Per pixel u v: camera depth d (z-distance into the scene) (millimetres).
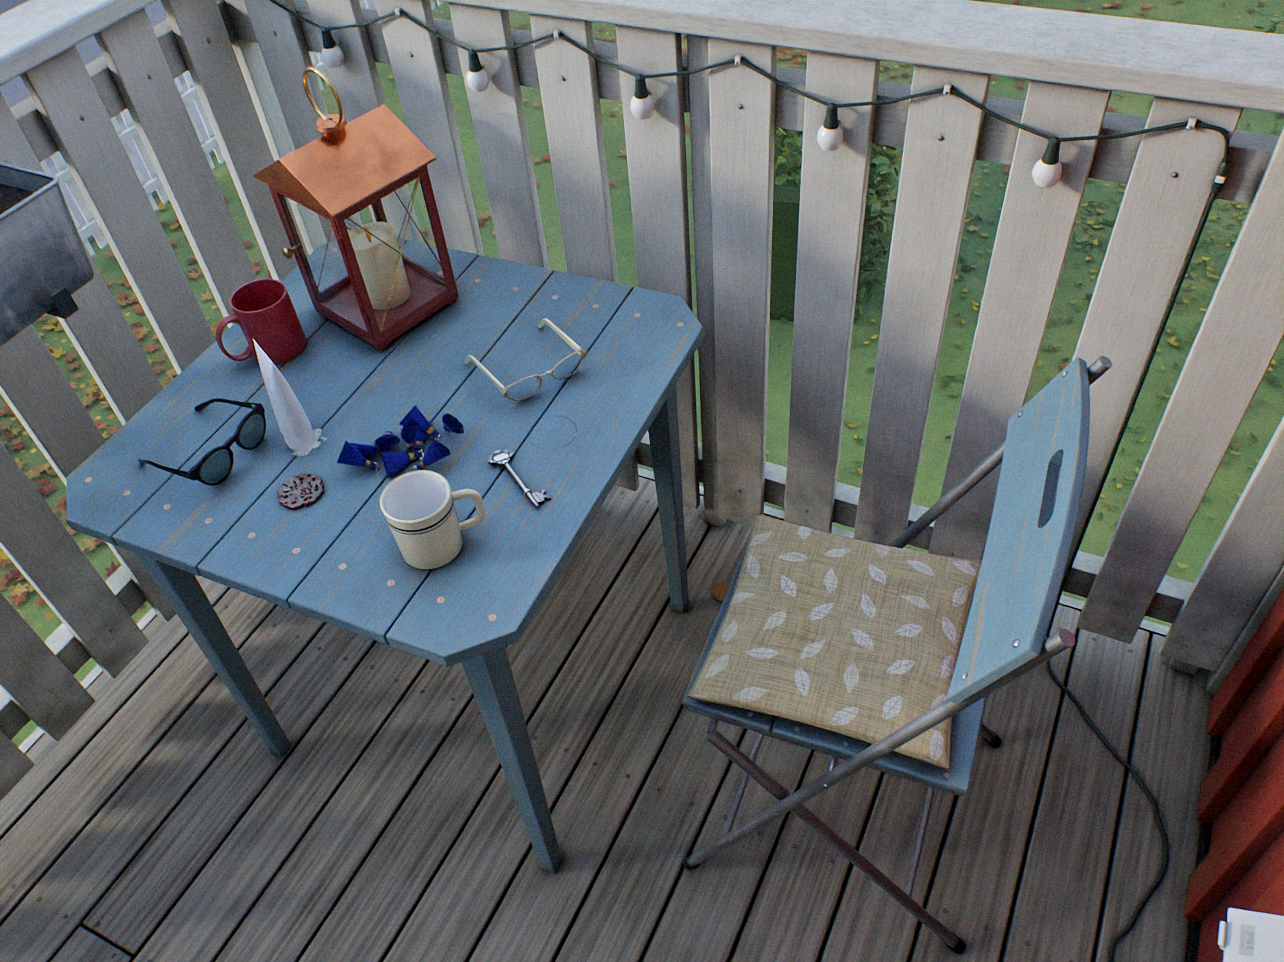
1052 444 1142
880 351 1629
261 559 1243
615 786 1778
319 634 2050
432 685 1947
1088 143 1261
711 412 1936
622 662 1953
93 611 1850
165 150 1718
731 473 2001
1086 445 1084
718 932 1596
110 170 1635
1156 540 1644
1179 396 1446
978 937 1563
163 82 1678
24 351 1587
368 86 1725
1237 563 1603
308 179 1325
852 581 1425
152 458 1383
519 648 1992
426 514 1246
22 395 1604
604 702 1895
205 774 1852
